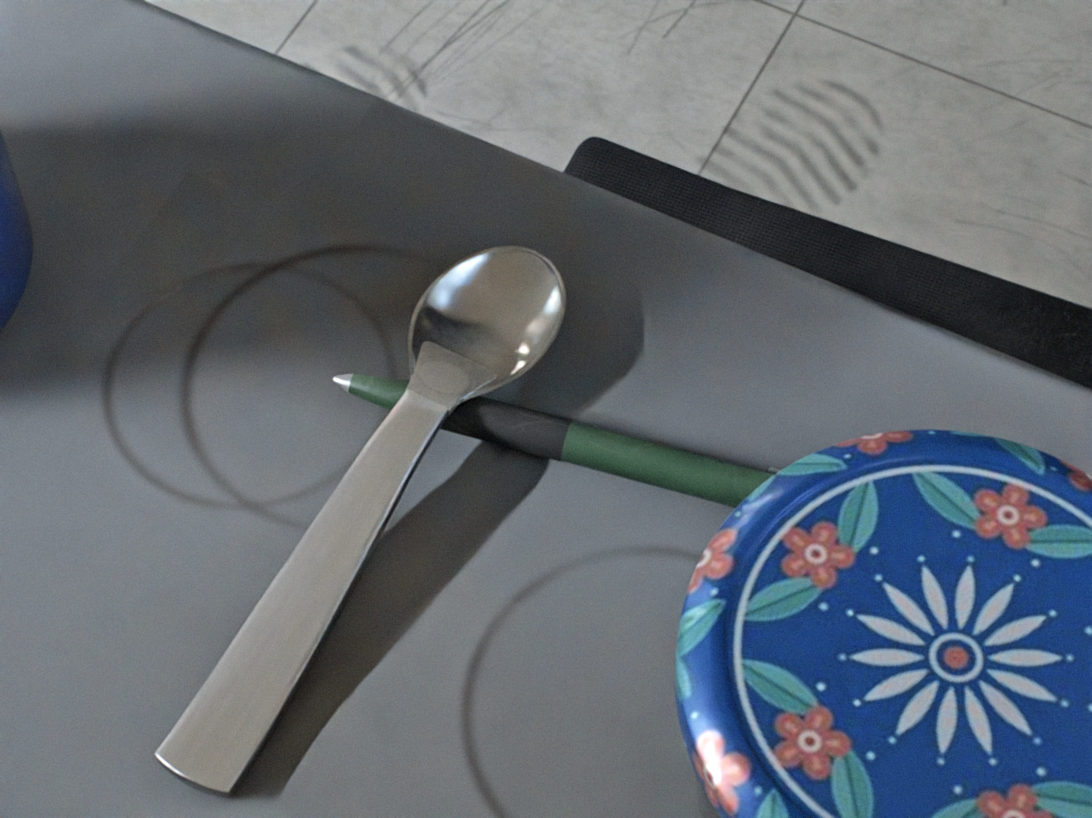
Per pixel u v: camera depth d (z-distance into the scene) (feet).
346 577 1.367
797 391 1.479
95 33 1.640
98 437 1.453
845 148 4.625
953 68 4.745
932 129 4.655
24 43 1.634
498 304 1.502
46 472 1.439
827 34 4.793
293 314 1.507
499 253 1.510
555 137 4.632
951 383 1.483
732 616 1.057
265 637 1.353
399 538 1.416
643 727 1.348
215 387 1.475
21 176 1.568
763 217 2.581
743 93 4.702
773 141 4.633
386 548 1.412
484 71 4.726
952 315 2.509
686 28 4.798
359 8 4.818
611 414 1.467
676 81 4.718
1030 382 1.484
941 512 1.089
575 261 1.534
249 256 1.533
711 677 1.038
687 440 1.457
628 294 1.519
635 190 2.600
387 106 1.609
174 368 1.483
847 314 1.512
